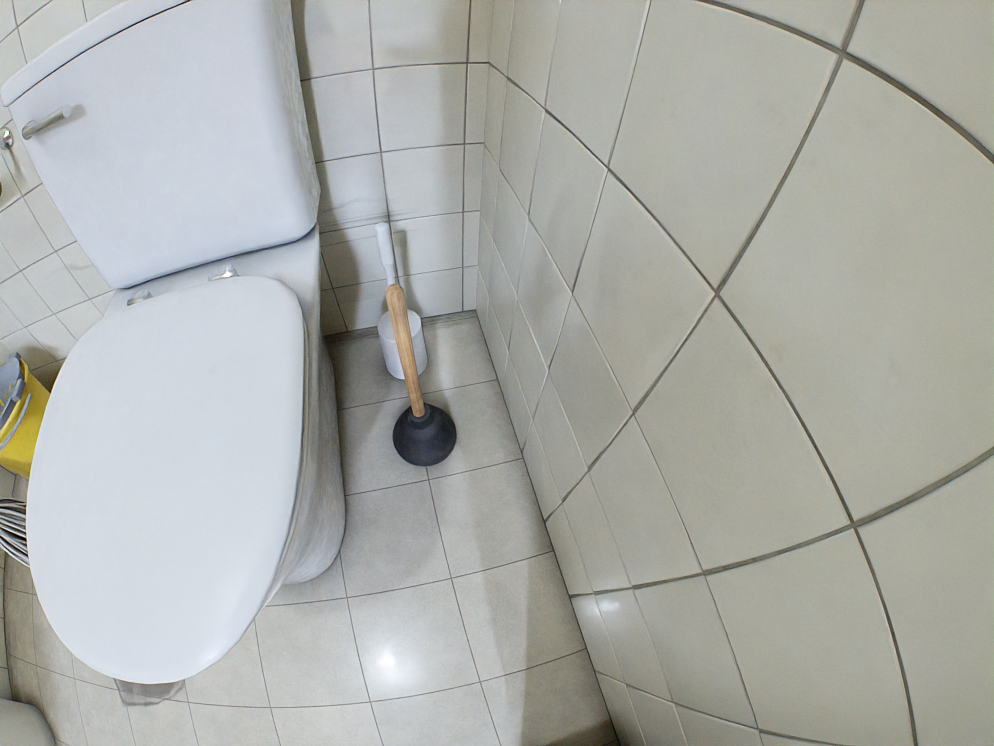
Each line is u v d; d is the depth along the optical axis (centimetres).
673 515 28.9
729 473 22.0
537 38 34.0
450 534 68.0
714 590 23.8
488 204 68.6
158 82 24.4
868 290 11.4
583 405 44.0
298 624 54.1
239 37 25.3
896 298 10.2
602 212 31.7
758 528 19.5
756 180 15.9
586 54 26.7
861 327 12.1
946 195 6.9
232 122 32.8
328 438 64.4
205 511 24.3
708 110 17.3
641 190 25.7
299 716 43.7
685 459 26.6
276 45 29.2
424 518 69.3
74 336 58.8
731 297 19.8
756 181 15.9
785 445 17.3
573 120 32.3
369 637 55.0
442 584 62.3
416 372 58.7
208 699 40.8
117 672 14.4
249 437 28.7
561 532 61.0
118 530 21.1
